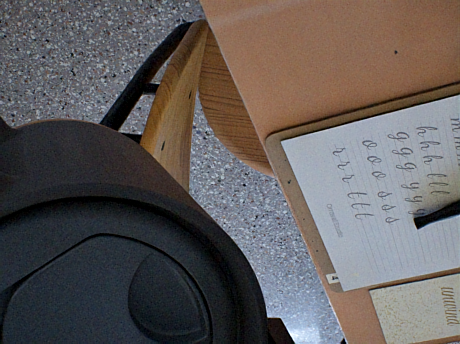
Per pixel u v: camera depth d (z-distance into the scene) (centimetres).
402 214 56.7
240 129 92.0
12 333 11.9
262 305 13.1
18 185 11.4
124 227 12.1
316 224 58.5
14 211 11.7
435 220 55.3
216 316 13.4
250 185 159.4
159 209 12.7
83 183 11.1
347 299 67.4
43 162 12.8
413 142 50.7
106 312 12.4
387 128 49.9
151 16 127.7
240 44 46.3
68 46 134.4
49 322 12.1
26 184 11.3
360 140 51.1
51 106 146.6
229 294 13.5
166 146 58.7
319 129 50.9
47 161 12.8
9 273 11.5
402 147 51.2
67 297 12.1
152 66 68.2
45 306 12.0
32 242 11.5
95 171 12.1
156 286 13.2
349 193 55.4
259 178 157.4
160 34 130.6
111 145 15.3
